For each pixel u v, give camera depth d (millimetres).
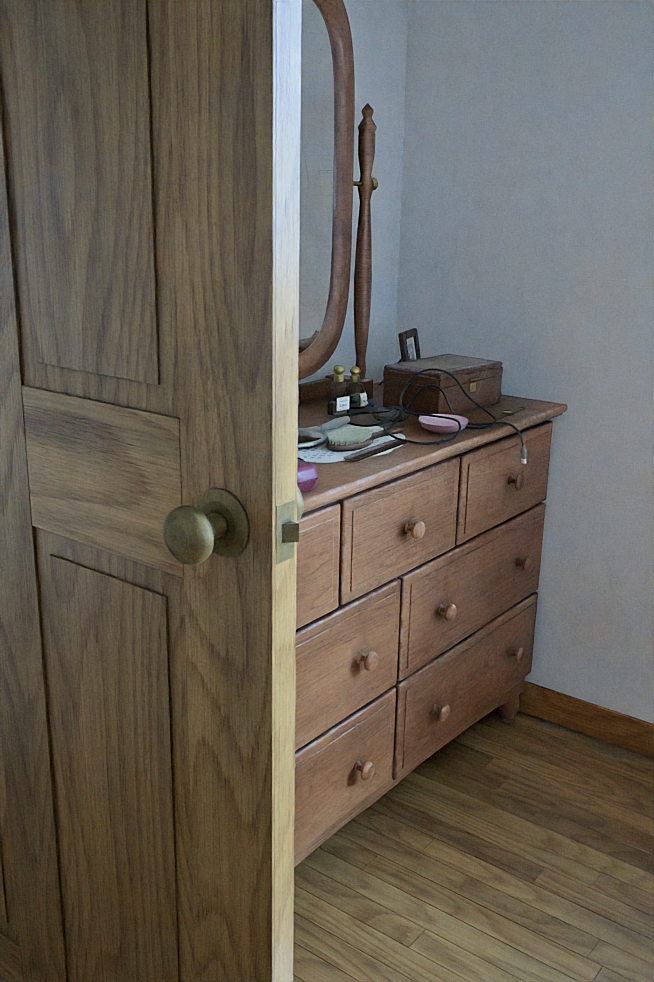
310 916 1755
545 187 2126
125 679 1057
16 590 1149
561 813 2059
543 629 2377
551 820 2036
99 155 900
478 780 2170
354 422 1969
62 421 1022
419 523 1728
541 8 2045
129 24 841
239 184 804
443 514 1850
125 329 931
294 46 772
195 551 855
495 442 1979
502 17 2100
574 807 2080
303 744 1627
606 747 2308
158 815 1076
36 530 1103
